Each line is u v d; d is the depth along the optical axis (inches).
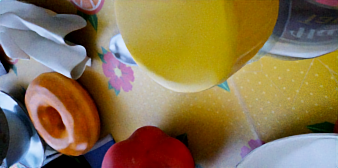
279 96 10.43
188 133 13.35
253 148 11.79
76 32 14.91
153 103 13.85
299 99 10.10
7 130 4.44
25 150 19.87
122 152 11.88
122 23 3.26
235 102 11.45
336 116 9.70
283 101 10.42
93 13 13.80
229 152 12.50
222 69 2.80
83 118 15.27
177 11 2.83
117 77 14.52
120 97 14.94
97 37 14.24
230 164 12.70
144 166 11.65
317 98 9.79
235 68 2.83
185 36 2.88
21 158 20.06
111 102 15.46
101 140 17.07
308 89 9.83
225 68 2.78
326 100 9.67
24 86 19.49
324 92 9.61
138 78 13.78
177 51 3.00
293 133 10.67
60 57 14.84
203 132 12.86
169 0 2.83
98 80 15.37
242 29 2.61
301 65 9.67
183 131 13.47
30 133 20.57
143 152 12.02
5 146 4.38
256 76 10.60
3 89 21.09
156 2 2.92
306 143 9.65
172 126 13.73
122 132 15.88
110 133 16.48
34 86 15.98
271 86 10.45
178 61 3.04
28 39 16.01
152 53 3.18
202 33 2.77
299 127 10.47
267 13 2.91
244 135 11.79
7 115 19.47
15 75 19.56
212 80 2.90
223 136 12.36
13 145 19.10
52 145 17.14
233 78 11.12
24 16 15.45
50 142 17.07
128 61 13.46
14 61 18.99
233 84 11.21
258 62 10.38
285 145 10.03
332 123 9.84
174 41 2.97
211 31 2.71
